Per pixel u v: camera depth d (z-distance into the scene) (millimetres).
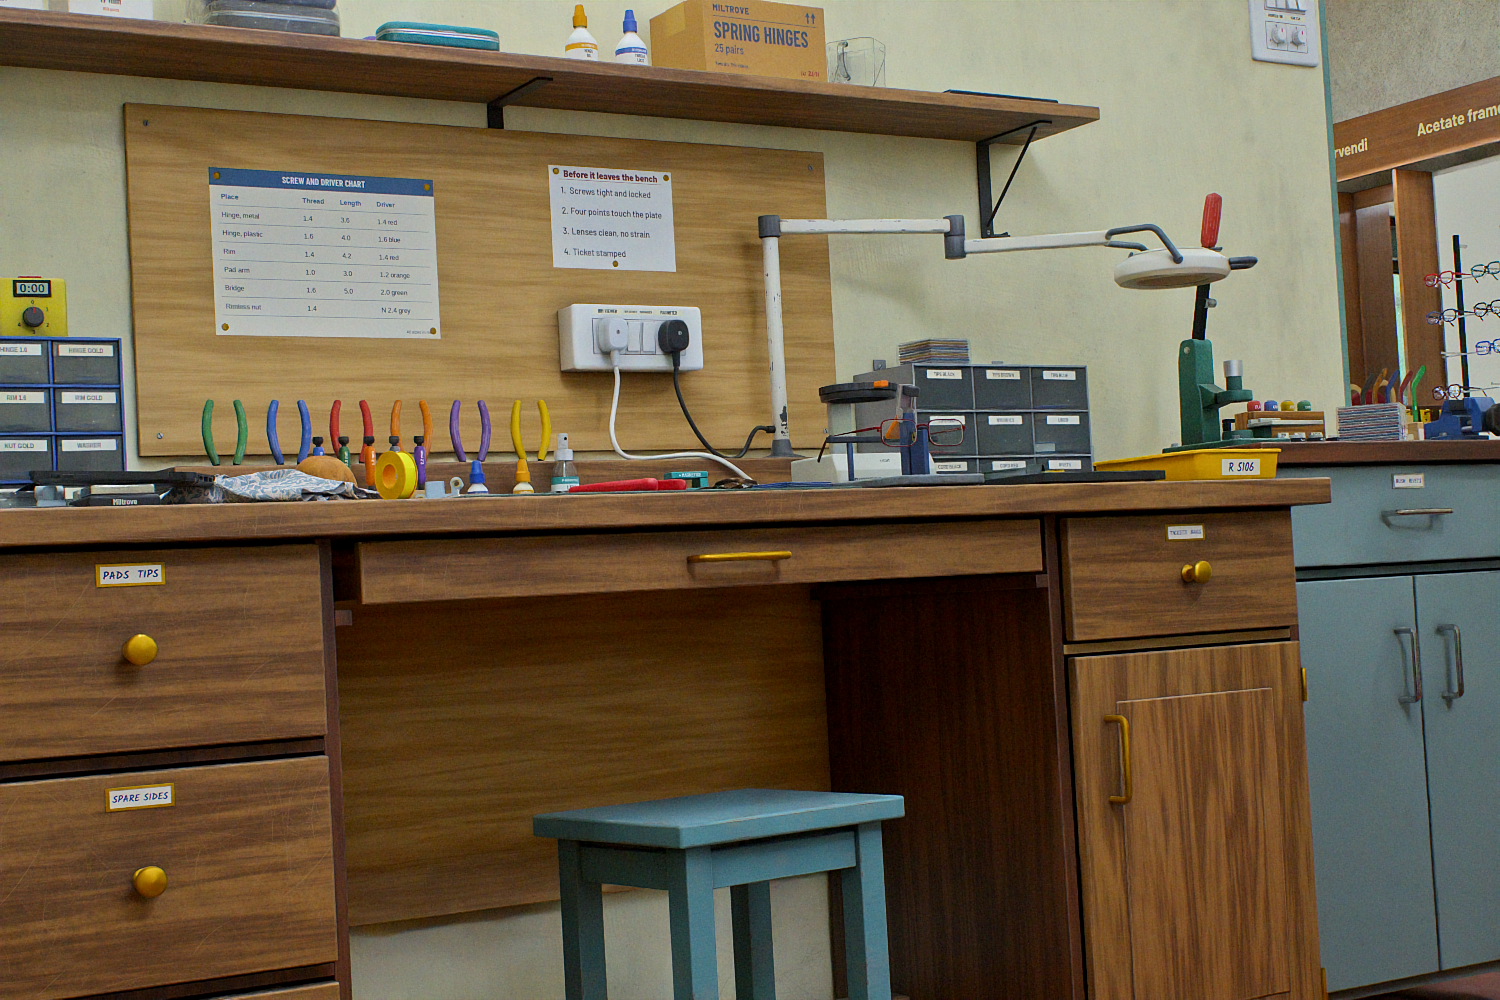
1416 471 3202
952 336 3319
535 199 2952
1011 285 3384
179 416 2681
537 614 2896
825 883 3137
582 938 2453
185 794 2101
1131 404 3495
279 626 2160
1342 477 3123
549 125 2986
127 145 2670
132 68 2652
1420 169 8115
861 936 2451
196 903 2100
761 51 2970
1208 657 2791
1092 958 2666
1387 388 3549
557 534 2475
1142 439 3502
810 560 2488
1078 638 2683
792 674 3096
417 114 2886
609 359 2939
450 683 2826
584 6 3027
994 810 2793
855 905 2458
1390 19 8220
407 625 2800
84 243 2648
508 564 2293
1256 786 2815
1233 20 3666
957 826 2862
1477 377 7851
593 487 2496
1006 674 2765
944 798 2885
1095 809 2679
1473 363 7865
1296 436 3441
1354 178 8065
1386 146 7915
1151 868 2715
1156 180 3553
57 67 2629
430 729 2807
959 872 2861
